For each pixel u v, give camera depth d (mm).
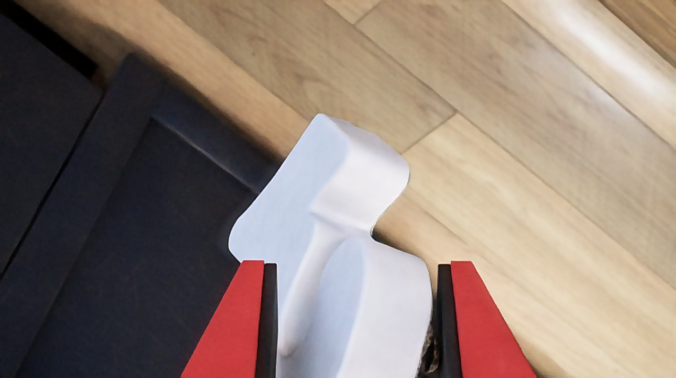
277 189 271
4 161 1674
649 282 1953
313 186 256
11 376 1555
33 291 1619
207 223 1826
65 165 1729
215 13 1827
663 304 1974
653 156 1807
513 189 1901
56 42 1908
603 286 1979
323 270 250
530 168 1870
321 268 250
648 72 1724
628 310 1998
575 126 1806
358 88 1851
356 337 223
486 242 1978
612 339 2044
